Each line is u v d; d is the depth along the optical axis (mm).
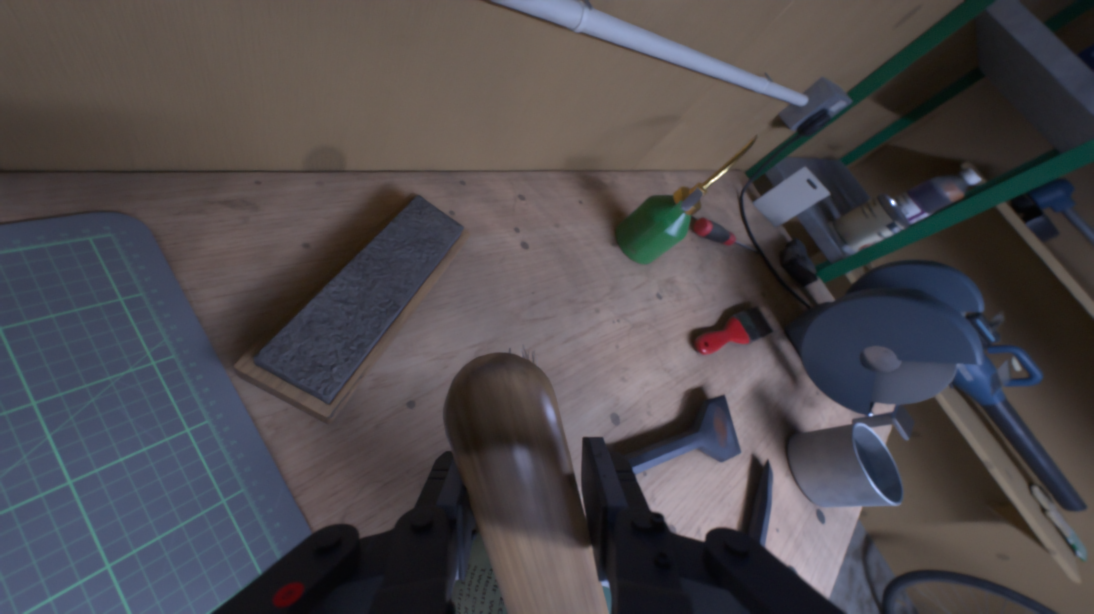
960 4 702
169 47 232
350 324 282
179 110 265
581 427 383
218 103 273
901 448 1901
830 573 471
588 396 405
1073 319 1424
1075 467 1503
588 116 487
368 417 290
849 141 1275
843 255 917
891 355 527
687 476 425
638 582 70
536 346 400
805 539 476
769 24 489
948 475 1792
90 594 189
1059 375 1479
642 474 395
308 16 250
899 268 694
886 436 720
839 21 560
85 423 214
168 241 276
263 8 236
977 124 1485
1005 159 1455
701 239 701
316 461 261
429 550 78
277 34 251
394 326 309
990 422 1614
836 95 711
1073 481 1515
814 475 498
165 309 255
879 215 881
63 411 212
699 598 77
